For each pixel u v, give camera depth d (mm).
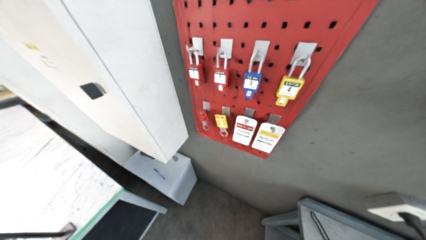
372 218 479
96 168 643
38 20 212
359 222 463
